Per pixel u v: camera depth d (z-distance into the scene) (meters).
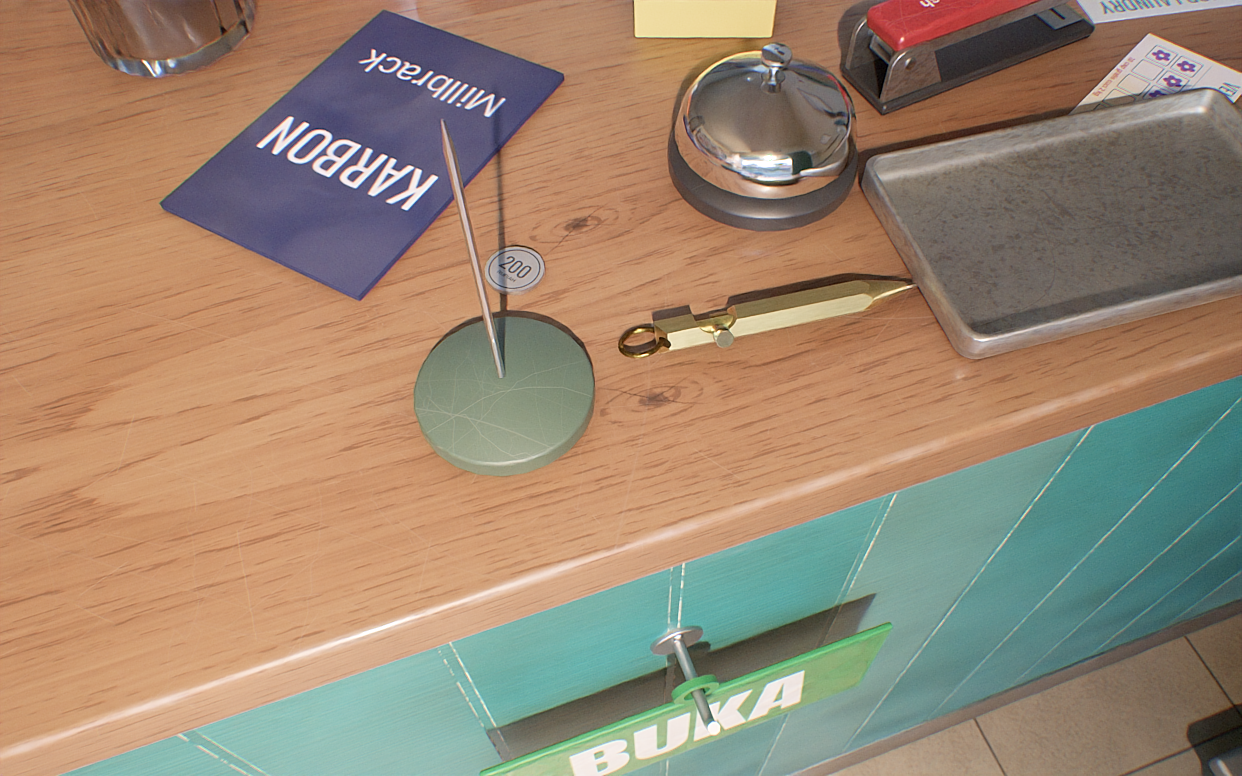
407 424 0.352
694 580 0.411
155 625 0.310
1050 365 0.365
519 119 0.440
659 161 0.430
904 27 0.418
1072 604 0.756
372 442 0.348
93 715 0.294
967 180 0.417
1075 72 0.463
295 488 0.338
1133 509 0.575
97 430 0.352
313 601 0.314
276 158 0.426
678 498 0.334
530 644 0.405
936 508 0.445
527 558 0.322
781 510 0.342
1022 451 0.422
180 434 0.350
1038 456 0.435
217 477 0.340
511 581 0.318
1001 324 0.373
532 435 0.336
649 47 0.476
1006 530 0.519
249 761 0.403
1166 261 0.390
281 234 0.400
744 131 0.382
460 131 0.435
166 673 0.301
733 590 0.440
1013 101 0.451
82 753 0.304
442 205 0.409
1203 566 0.821
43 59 0.474
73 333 0.377
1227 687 1.145
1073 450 0.447
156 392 0.361
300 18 0.491
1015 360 0.367
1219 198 0.409
